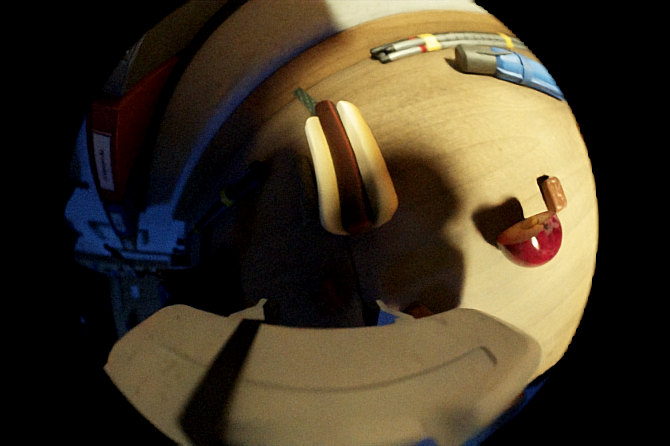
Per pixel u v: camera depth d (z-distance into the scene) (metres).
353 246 0.152
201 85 0.150
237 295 0.234
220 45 0.096
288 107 0.246
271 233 0.211
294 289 0.180
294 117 0.229
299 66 0.176
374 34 0.122
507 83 0.057
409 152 0.134
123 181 0.103
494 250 0.086
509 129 0.074
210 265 0.307
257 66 0.164
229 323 0.062
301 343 0.057
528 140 0.060
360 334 0.064
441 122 0.117
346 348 0.055
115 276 0.999
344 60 0.176
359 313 0.139
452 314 0.068
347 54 0.164
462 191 0.106
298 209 0.192
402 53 0.131
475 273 0.093
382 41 0.135
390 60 0.146
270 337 0.058
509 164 0.079
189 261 0.446
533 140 0.055
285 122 0.239
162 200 0.386
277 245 0.202
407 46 0.119
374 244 0.142
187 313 0.058
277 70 0.176
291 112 0.237
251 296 0.222
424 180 0.125
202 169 0.335
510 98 0.063
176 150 0.253
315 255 0.171
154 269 1.068
